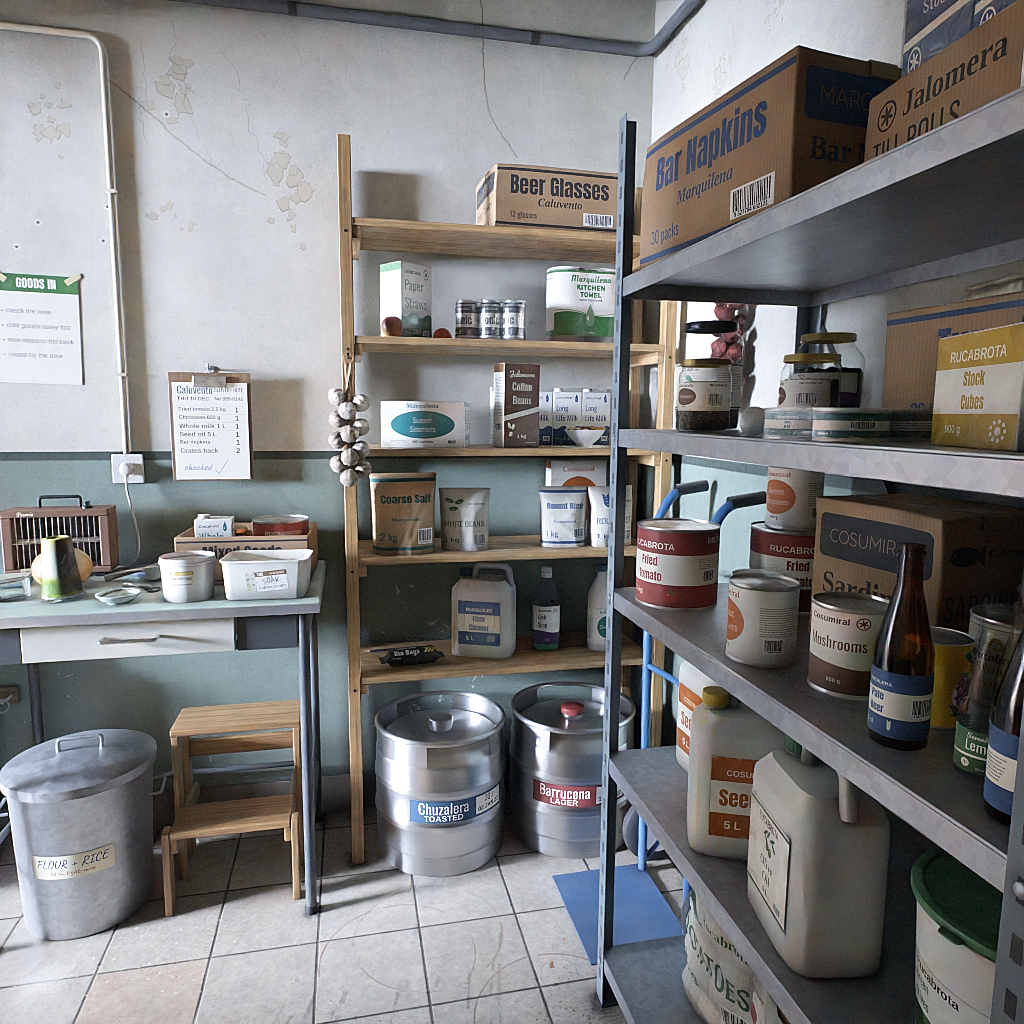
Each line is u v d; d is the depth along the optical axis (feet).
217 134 6.759
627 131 4.584
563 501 7.139
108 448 6.901
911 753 2.563
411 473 6.797
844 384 3.940
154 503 7.050
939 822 2.196
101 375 6.808
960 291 3.856
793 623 3.422
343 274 6.190
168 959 5.680
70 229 6.600
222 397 6.926
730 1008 4.349
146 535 7.071
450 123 7.192
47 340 6.668
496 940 5.912
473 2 7.095
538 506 7.894
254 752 7.569
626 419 4.829
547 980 5.500
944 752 2.573
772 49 5.482
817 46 4.966
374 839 7.295
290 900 6.376
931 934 2.604
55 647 5.479
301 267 7.065
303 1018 5.138
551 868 6.853
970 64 2.485
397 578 7.660
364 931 6.003
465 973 5.562
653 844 6.805
